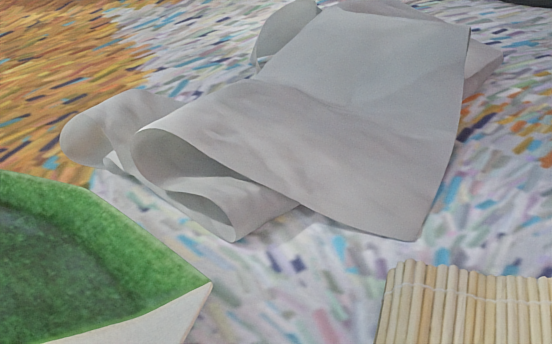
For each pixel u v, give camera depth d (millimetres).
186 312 310
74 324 316
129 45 640
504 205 403
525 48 598
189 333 328
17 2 780
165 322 310
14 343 306
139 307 324
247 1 730
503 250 368
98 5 748
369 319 330
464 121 490
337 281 354
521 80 544
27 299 331
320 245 380
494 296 324
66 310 324
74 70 598
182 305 316
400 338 303
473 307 317
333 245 379
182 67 591
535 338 299
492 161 444
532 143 461
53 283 341
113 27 685
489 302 320
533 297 319
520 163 440
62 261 356
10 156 477
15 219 390
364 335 322
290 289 351
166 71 585
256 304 343
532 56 583
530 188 416
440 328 308
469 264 360
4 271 351
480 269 356
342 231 389
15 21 723
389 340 304
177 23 683
